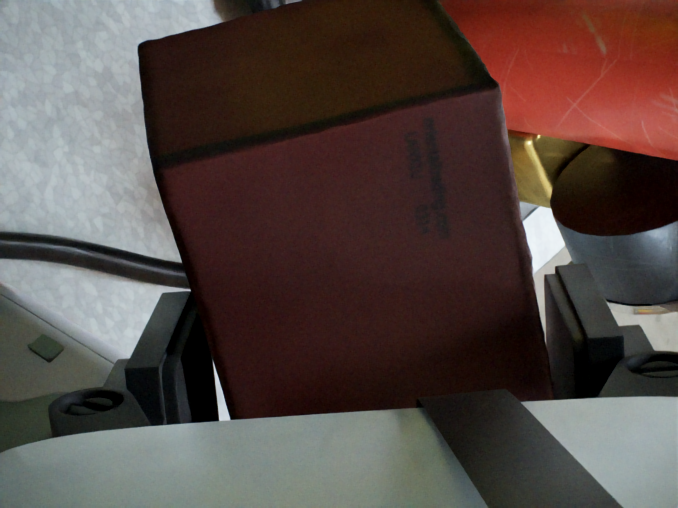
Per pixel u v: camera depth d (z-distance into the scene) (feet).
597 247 1.308
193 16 1.346
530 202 1.474
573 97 1.239
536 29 1.280
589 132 1.256
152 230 1.366
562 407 0.528
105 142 1.320
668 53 1.141
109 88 1.312
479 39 1.341
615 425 0.499
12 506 0.474
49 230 1.306
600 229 1.302
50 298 1.320
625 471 0.453
